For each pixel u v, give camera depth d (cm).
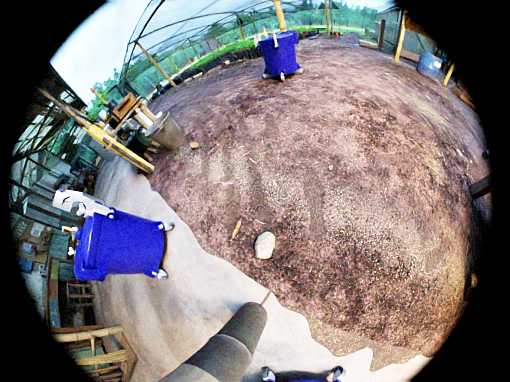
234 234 47.2
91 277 18.0
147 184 87.1
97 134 44.0
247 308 31.2
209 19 237.8
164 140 79.0
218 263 45.2
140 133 109.2
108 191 144.5
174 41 317.5
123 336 38.6
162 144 82.4
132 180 105.7
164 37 213.0
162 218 65.1
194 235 54.0
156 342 35.3
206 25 303.1
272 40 53.4
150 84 1098.4
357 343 18.1
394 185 32.9
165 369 25.8
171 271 50.2
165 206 67.9
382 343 13.4
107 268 25.0
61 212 137.6
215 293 40.8
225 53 230.7
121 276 62.0
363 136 44.3
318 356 20.5
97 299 67.5
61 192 61.6
